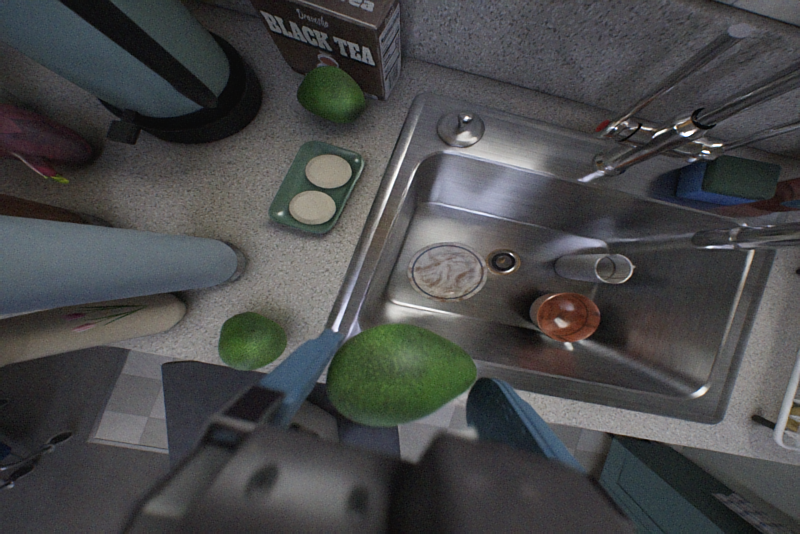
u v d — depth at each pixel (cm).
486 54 22.4
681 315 30.8
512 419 7.6
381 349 8.5
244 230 23.4
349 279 23.6
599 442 120.4
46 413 103.8
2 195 16.8
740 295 26.6
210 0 22.9
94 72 15.4
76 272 10.9
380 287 33.5
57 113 22.4
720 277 28.5
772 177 23.4
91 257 11.5
